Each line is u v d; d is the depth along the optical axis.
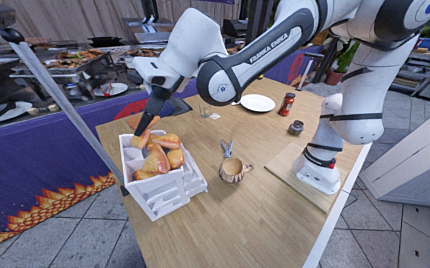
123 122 1.028
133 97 1.173
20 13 2.170
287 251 0.499
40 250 1.070
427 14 0.253
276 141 0.933
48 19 2.390
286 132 1.009
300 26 0.258
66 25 2.504
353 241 1.187
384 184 1.411
